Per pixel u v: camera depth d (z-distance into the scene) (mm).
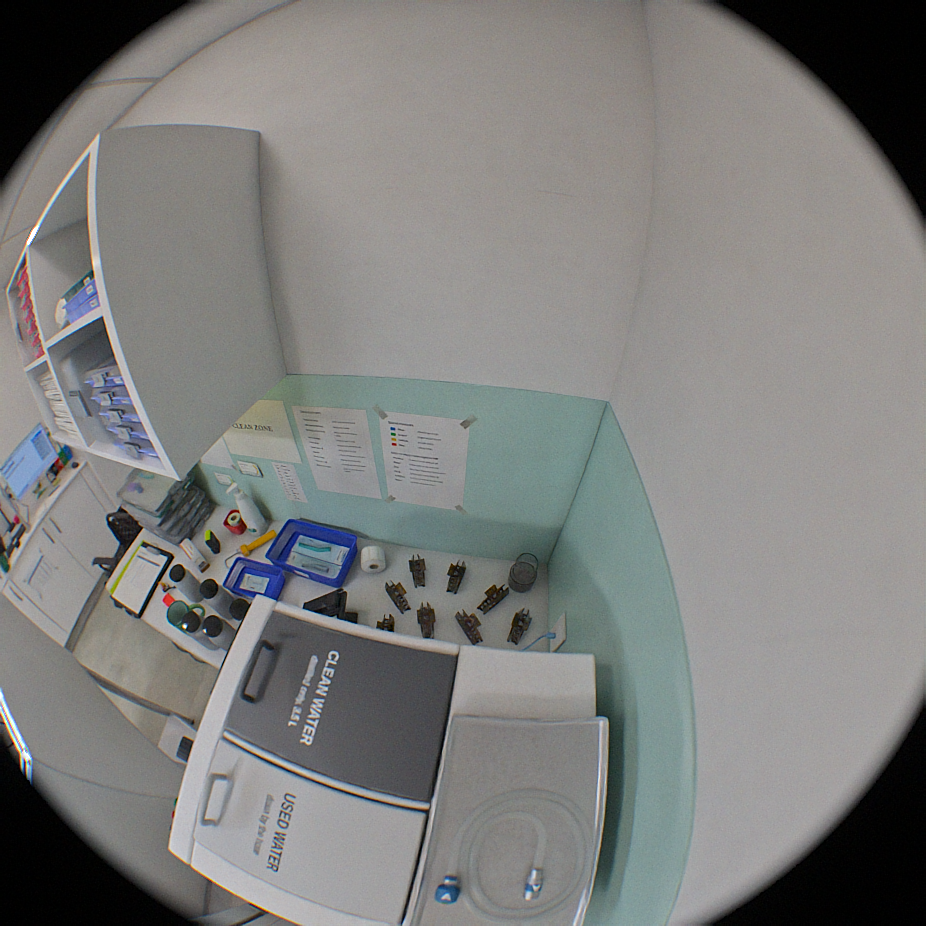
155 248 271
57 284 256
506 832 185
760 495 199
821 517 124
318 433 813
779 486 175
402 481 875
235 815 154
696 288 297
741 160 136
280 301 599
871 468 79
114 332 255
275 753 240
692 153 214
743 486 224
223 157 302
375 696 317
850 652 62
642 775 214
